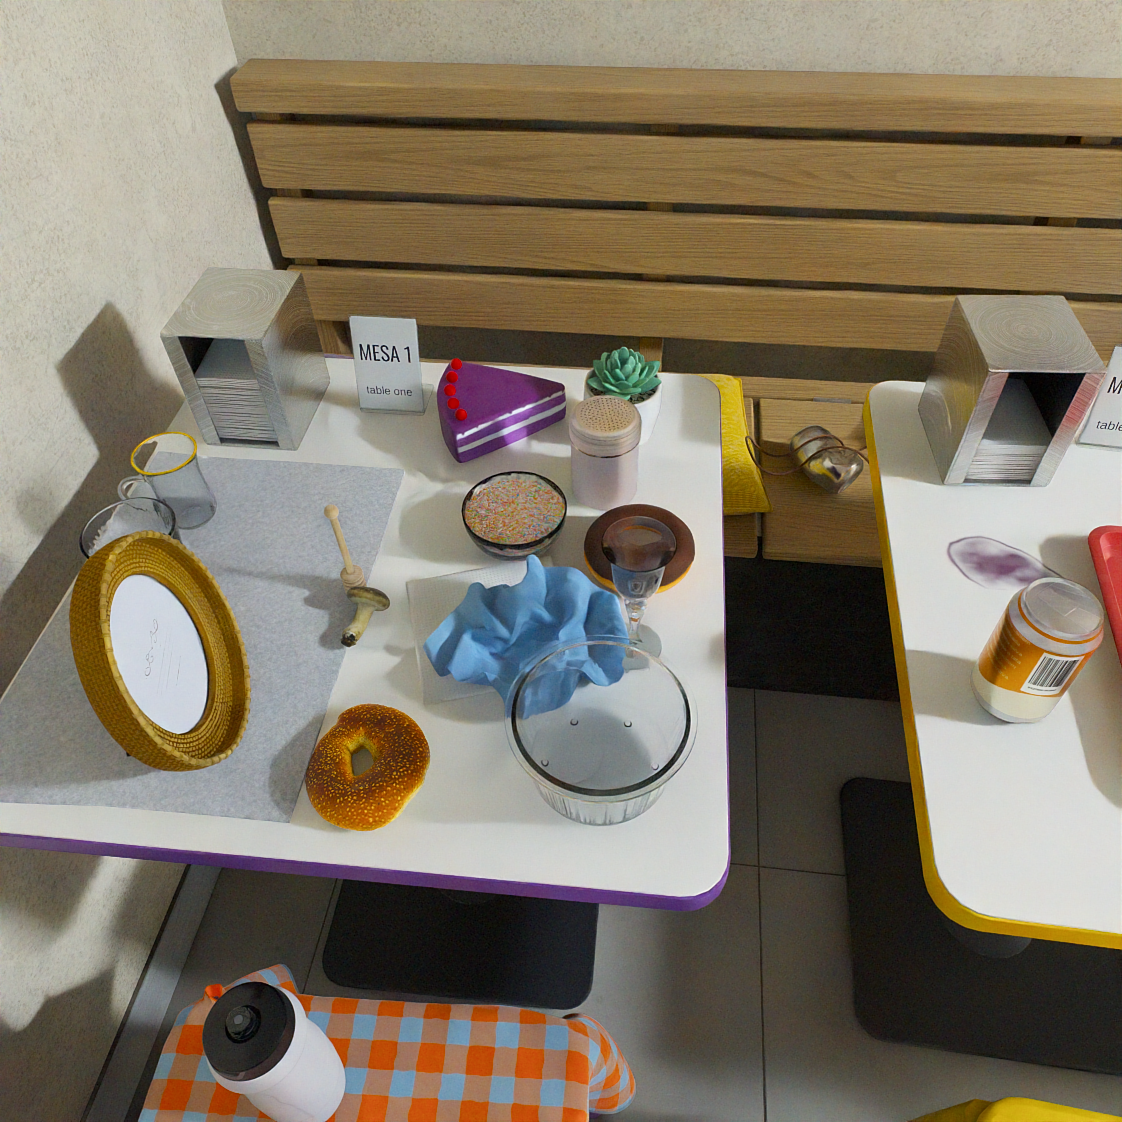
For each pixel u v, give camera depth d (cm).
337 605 81.9
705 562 84.9
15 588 91.9
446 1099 82.4
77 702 75.4
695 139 121.3
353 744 70.7
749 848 142.3
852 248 130.1
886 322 138.3
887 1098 118.8
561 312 144.0
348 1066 84.4
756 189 125.3
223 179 127.6
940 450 92.0
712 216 129.7
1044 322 85.2
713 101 116.1
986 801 68.0
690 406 100.6
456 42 123.5
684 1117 117.8
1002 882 63.9
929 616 80.0
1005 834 66.2
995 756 70.6
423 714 74.3
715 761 70.8
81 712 74.7
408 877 65.9
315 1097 74.5
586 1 117.8
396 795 66.6
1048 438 88.3
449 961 129.8
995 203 122.8
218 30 123.2
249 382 91.5
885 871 137.3
